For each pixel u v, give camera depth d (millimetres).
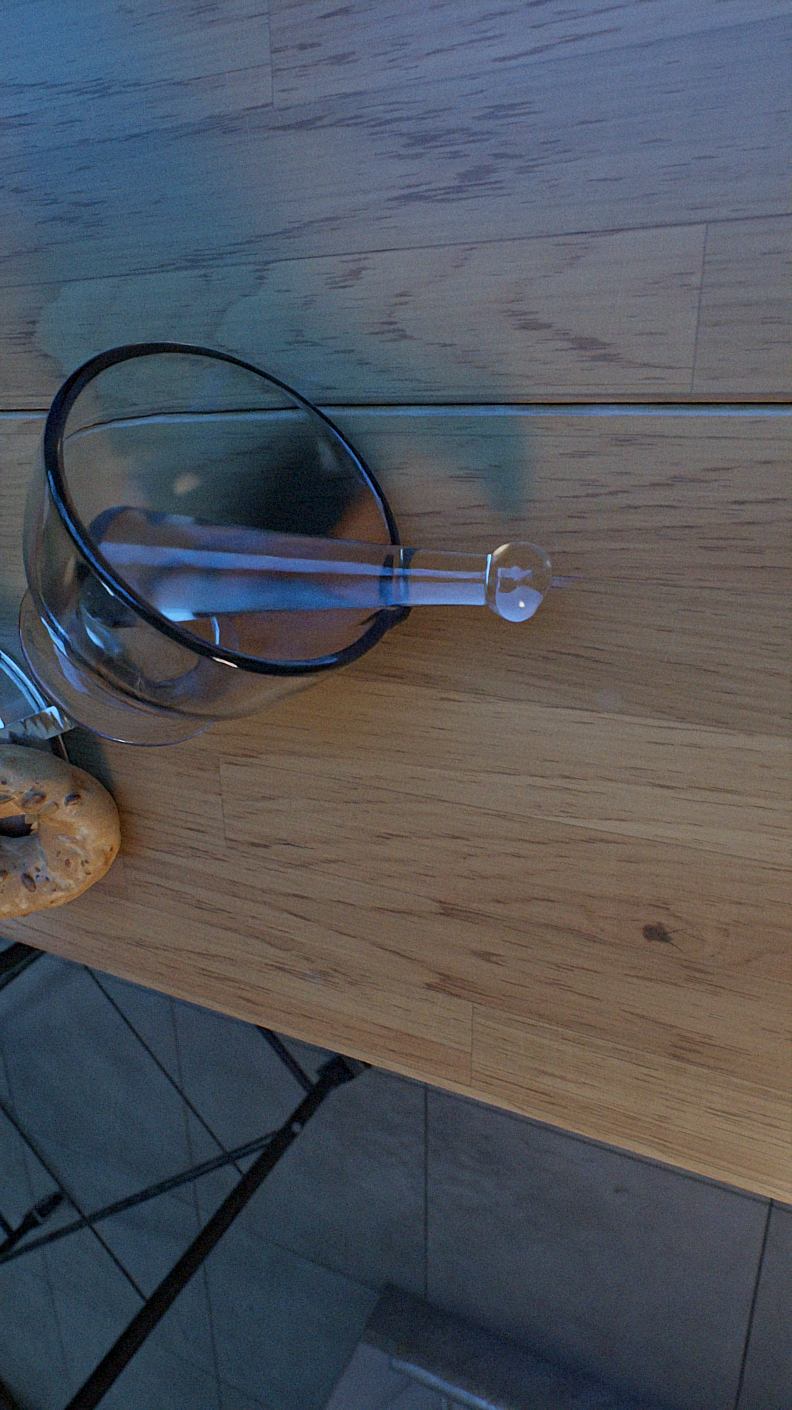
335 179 264
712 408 239
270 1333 1948
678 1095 311
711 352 234
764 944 279
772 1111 296
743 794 267
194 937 397
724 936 284
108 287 311
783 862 268
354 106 255
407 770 318
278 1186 1770
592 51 225
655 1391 1491
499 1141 1469
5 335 338
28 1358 2533
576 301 245
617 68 224
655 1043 308
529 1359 1579
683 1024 301
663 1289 1414
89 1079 1948
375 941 350
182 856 384
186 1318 2085
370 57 249
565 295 246
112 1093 1926
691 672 263
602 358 247
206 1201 1897
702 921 286
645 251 234
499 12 231
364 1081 1566
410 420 277
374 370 277
